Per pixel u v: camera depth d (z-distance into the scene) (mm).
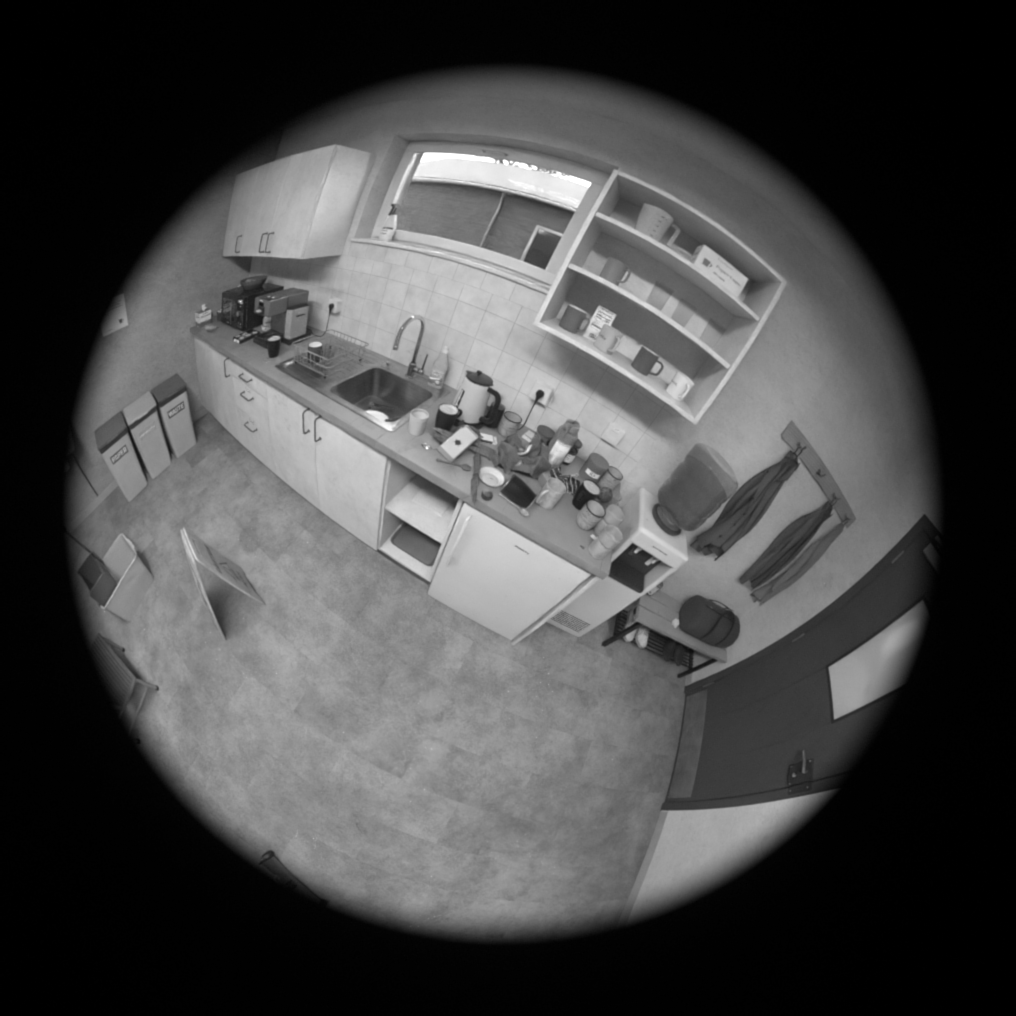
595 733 1455
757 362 902
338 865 467
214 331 1190
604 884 628
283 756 797
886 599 531
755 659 1351
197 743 546
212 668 875
